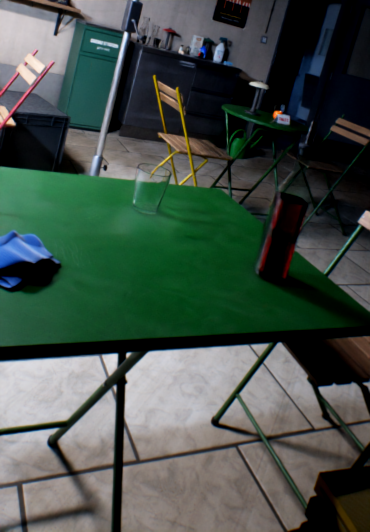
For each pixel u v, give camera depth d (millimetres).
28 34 4499
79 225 907
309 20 9404
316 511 679
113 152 4059
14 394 1378
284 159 5573
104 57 4425
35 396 1390
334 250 3130
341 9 6106
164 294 747
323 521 665
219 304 760
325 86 6132
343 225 3704
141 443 1324
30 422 1301
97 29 4339
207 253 929
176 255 888
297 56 10223
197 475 1273
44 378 1464
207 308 740
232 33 5363
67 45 4667
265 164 5075
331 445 1492
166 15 5002
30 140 2906
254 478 1309
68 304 661
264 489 1282
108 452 1272
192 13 5114
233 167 4601
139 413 1424
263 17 5476
